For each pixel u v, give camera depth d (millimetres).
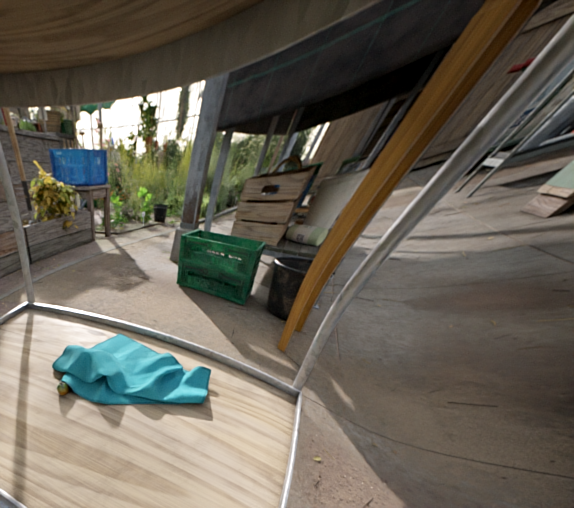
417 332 1151
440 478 631
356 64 905
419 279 1589
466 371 928
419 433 734
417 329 1170
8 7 251
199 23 271
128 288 1297
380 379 917
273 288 1114
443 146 4815
